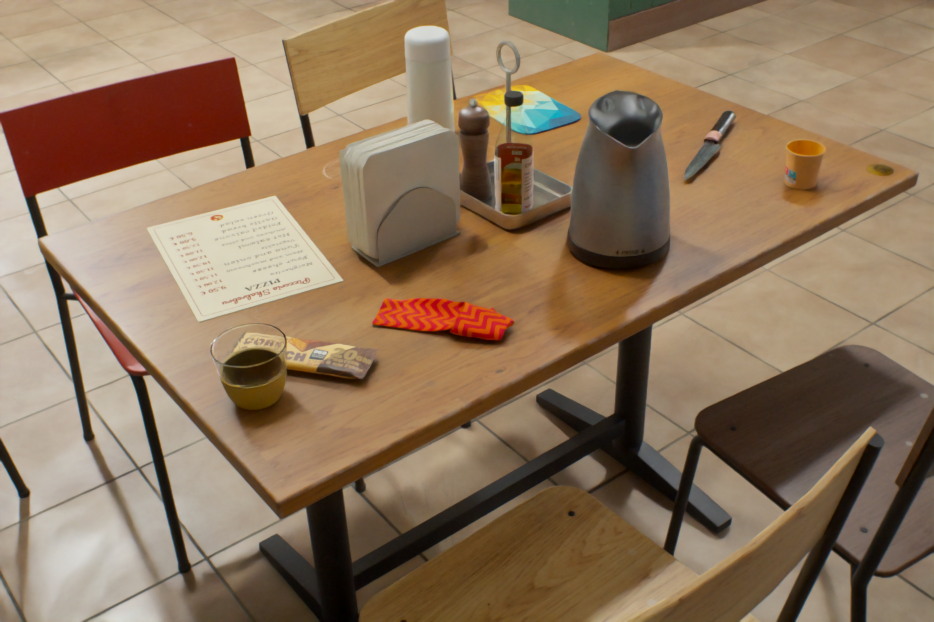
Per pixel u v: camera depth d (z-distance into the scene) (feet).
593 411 7.709
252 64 14.192
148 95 6.805
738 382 8.204
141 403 6.167
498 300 4.790
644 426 7.806
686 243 5.155
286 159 6.070
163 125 6.914
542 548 4.836
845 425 5.475
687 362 8.435
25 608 6.563
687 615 3.255
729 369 8.343
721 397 8.058
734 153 5.954
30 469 7.626
